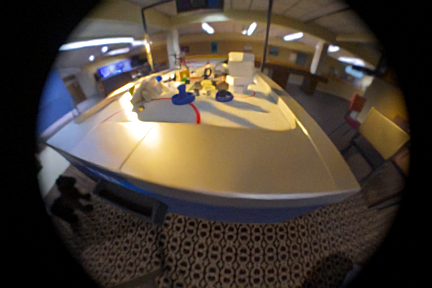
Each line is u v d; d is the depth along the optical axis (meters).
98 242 0.438
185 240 0.601
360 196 0.693
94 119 0.335
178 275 0.426
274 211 0.198
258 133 0.201
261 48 7.254
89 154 0.152
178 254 0.526
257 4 1.859
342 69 6.452
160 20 2.211
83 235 0.424
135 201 0.258
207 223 0.698
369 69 3.355
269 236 0.617
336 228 0.555
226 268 0.479
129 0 1.010
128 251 0.469
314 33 2.329
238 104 0.360
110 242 0.473
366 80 6.040
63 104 1.385
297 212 0.215
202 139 0.187
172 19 2.574
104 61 4.823
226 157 0.159
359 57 2.204
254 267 0.475
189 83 0.559
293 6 1.527
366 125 0.543
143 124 0.225
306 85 3.079
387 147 0.364
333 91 4.174
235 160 0.156
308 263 0.431
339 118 2.040
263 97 0.424
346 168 0.136
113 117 0.327
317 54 3.197
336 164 0.144
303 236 0.578
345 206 0.667
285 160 0.155
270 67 2.699
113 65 5.601
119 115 0.335
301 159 0.155
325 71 7.204
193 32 5.523
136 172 0.135
